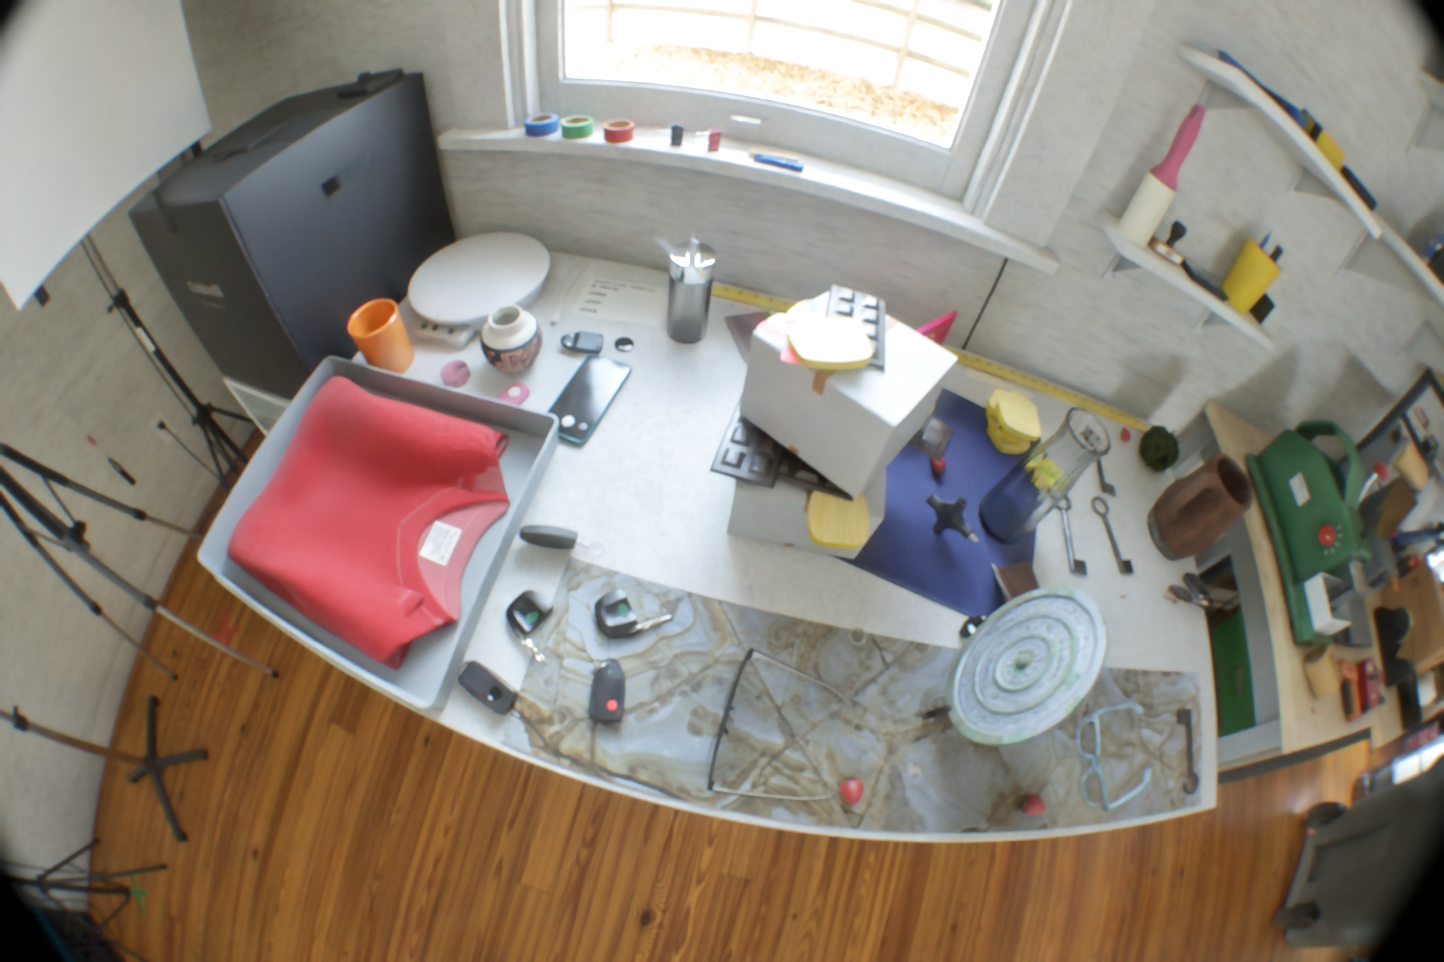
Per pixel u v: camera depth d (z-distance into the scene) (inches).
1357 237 12.09
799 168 24.92
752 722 17.96
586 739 16.87
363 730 37.46
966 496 25.21
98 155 10.04
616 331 29.64
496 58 22.48
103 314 25.08
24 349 14.34
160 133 14.37
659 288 32.34
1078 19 13.93
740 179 27.79
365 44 21.72
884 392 16.65
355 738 36.74
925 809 16.00
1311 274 16.50
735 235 31.09
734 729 17.74
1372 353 16.14
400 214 26.83
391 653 16.26
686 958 29.50
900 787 16.59
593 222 32.40
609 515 22.72
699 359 28.94
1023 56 17.56
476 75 23.45
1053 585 22.58
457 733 39.60
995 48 18.57
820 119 25.17
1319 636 14.08
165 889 15.93
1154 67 14.15
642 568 21.43
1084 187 21.40
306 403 22.96
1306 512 17.45
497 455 21.93
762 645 19.87
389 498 20.73
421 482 21.43
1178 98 14.67
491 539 21.17
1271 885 22.21
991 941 29.58
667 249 33.10
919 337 19.36
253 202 15.33
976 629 19.14
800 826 15.67
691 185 28.80
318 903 24.72
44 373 17.80
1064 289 27.00
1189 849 31.61
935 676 19.49
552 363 27.69
